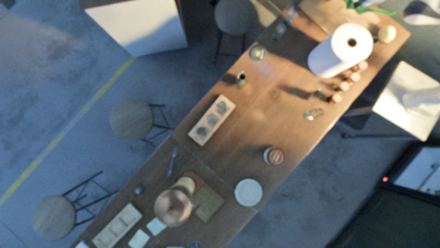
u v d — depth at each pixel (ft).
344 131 6.376
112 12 4.504
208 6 7.259
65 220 4.699
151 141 7.013
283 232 6.841
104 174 6.958
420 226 4.916
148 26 5.294
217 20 4.935
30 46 7.203
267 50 3.988
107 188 6.933
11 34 7.228
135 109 4.830
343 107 3.926
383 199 6.248
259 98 3.939
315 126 3.908
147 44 6.225
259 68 3.970
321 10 4.013
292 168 3.868
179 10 6.876
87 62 7.165
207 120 3.867
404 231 5.122
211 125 3.862
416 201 5.385
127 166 6.971
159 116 7.057
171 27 5.540
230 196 3.844
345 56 3.129
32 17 7.259
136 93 7.101
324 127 3.907
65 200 4.720
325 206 6.882
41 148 7.011
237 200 3.840
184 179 3.765
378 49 3.984
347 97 3.936
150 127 4.805
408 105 4.213
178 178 3.864
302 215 6.869
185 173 3.817
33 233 6.861
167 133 7.026
